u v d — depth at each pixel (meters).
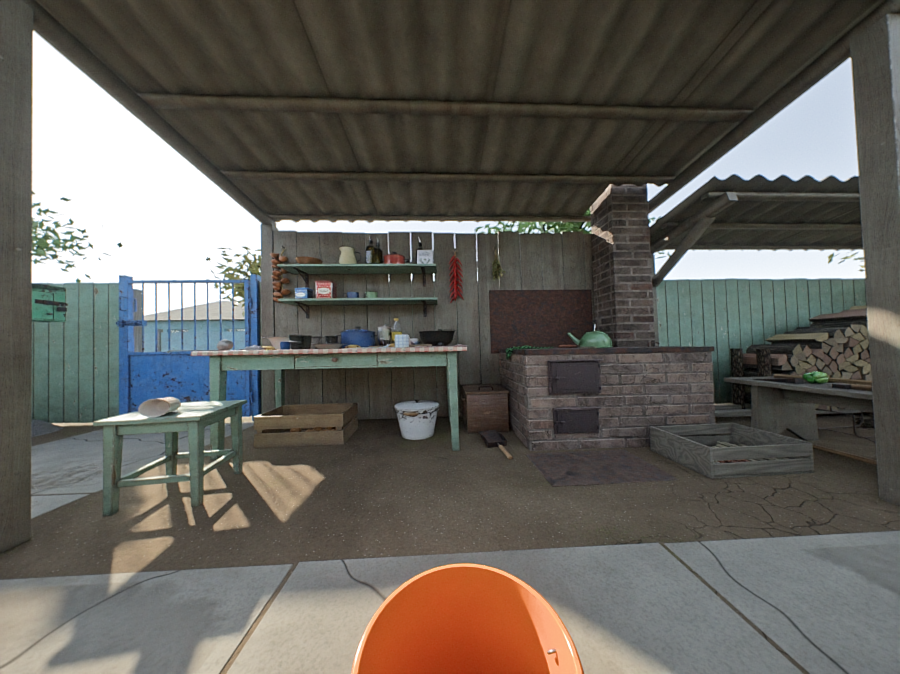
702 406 1.542
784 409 1.567
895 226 0.937
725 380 1.704
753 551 0.751
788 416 1.567
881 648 0.511
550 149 1.605
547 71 1.183
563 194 2.010
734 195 1.636
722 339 2.449
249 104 1.267
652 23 1.039
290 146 1.566
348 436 1.738
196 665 0.502
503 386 2.084
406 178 1.763
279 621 0.580
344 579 0.682
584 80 1.234
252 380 2.217
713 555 0.739
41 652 0.528
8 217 0.825
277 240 2.144
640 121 1.439
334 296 2.030
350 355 1.502
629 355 1.528
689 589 0.638
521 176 1.781
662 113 1.356
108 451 0.971
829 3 0.984
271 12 0.974
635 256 1.971
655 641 0.529
